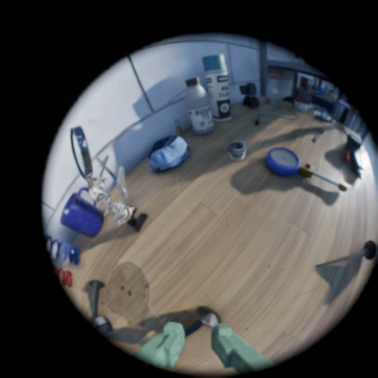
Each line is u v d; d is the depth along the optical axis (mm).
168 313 120
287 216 165
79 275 155
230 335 67
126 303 128
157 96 234
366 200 137
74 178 176
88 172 76
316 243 135
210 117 280
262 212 176
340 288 90
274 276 129
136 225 186
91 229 185
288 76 624
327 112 478
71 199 164
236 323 105
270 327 94
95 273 157
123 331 99
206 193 209
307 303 98
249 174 216
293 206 171
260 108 392
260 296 119
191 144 298
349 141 195
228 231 170
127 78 143
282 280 123
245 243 158
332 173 187
